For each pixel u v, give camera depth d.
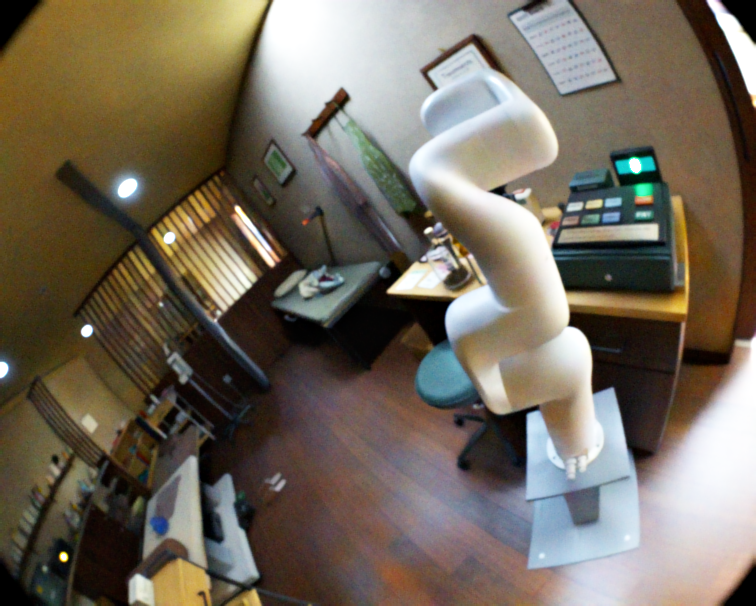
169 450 2.109
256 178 2.856
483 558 0.822
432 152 0.297
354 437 1.882
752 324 0.480
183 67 1.018
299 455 2.034
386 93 1.115
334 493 1.556
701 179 0.427
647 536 0.458
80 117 0.647
